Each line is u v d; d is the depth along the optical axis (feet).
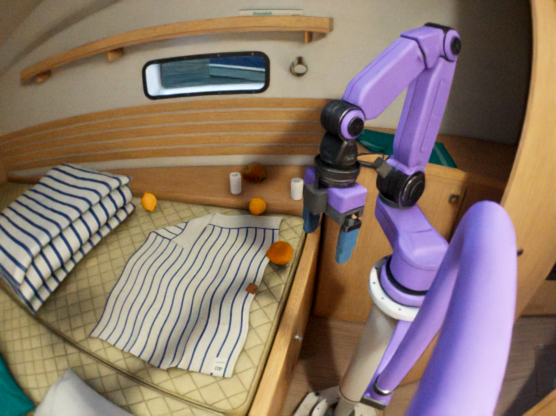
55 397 1.398
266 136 4.608
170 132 4.515
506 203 2.168
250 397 2.149
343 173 1.464
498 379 0.221
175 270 3.042
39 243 2.364
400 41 1.377
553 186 2.141
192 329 2.453
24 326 2.182
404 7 3.415
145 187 4.371
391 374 1.144
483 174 3.524
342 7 3.494
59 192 3.134
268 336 2.547
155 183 4.457
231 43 3.803
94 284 2.815
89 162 4.753
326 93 4.252
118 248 3.280
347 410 3.098
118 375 2.060
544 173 2.031
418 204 3.703
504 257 0.357
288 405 4.052
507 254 0.363
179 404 1.942
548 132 1.782
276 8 3.519
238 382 2.144
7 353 1.810
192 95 4.204
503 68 3.760
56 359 2.003
